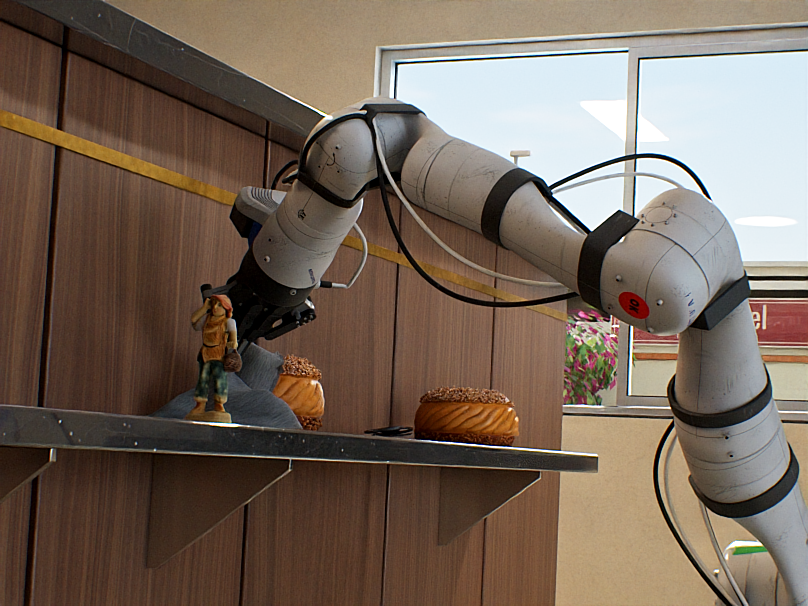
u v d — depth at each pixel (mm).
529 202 1365
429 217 2436
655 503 5681
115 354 1637
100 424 1268
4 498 1272
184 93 1721
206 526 1673
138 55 1579
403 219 2341
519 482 2439
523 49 6121
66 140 1551
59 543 1548
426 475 2433
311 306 1666
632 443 5735
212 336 1493
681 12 5838
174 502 1690
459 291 2558
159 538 1692
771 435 1423
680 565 5625
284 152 1985
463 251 2574
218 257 1833
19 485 1266
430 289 2442
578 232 1418
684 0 5839
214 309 1496
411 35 6230
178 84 1681
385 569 2290
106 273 1620
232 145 1862
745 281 1357
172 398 1741
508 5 6093
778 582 1539
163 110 1720
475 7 6142
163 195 1721
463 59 6254
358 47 6310
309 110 1934
